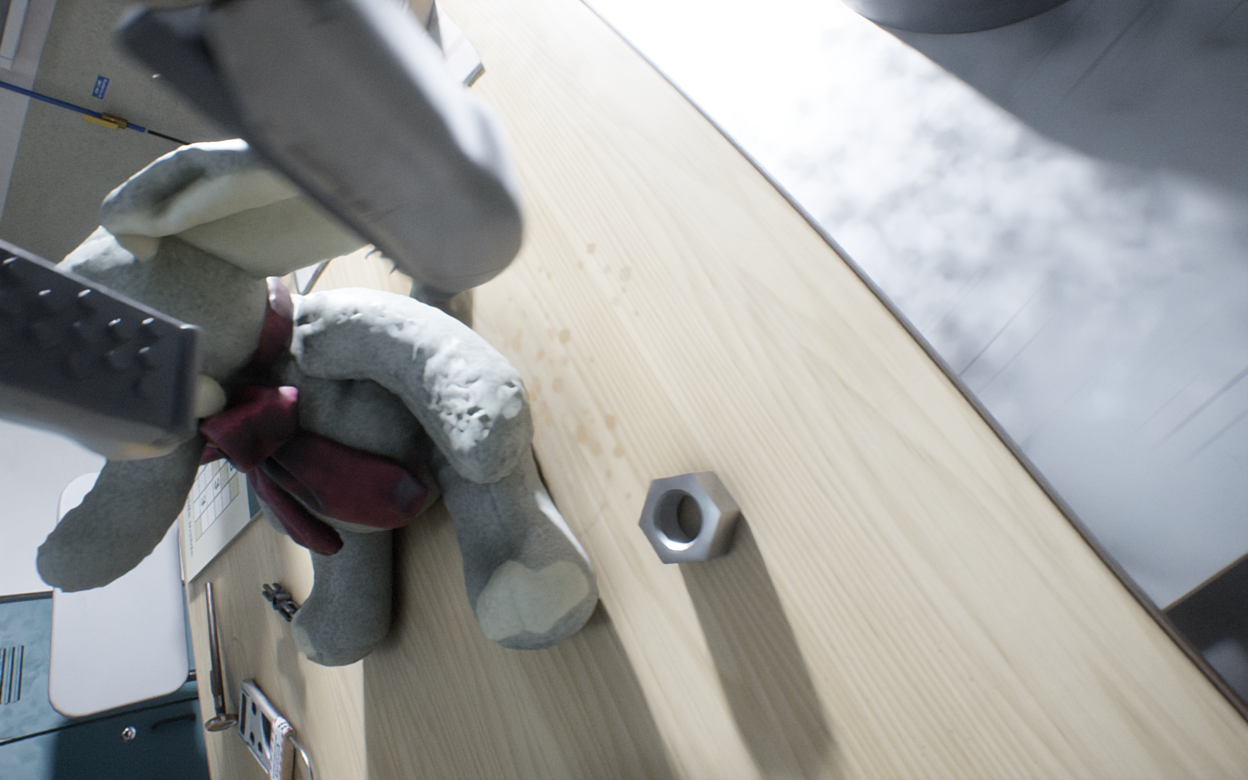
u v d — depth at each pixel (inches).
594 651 9.42
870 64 12.66
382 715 12.86
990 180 10.69
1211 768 4.60
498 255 2.15
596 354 10.49
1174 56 8.88
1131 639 5.13
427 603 12.38
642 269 10.15
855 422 7.45
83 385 2.27
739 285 8.90
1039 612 5.69
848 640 6.95
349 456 9.53
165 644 34.18
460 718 11.17
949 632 6.23
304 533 10.54
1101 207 9.35
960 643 6.13
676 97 10.28
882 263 11.90
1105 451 8.78
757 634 7.74
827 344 7.87
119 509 7.46
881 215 12.06
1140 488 8.38
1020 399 9.80
